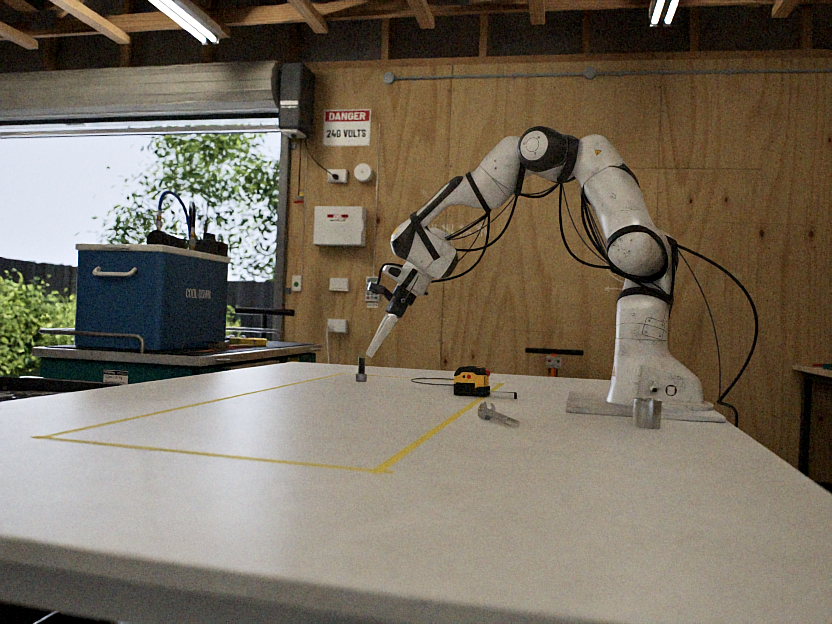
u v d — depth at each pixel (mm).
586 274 3987
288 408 1318
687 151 3882
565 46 4094
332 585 477
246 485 733
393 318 1833
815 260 3748
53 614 1881
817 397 3742
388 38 4232
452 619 457
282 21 3713
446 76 4132
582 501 722
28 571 547
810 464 3747
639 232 1416
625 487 790
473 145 4118
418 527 613
